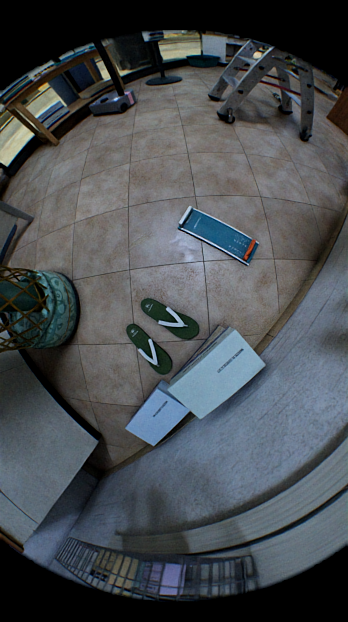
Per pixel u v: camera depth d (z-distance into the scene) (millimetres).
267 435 305
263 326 691
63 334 677
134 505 364
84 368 785
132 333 731
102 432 809
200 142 645
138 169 690
